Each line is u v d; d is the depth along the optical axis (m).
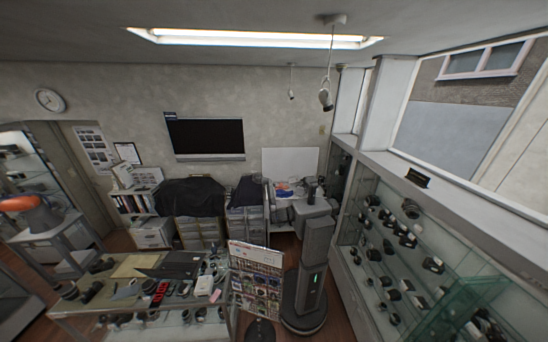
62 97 1.781
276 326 1.731
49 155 2.066
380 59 1.223
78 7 0.552
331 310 1.863
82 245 2.428
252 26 0.697
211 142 2.007
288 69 1.803
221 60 1.498
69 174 2.274
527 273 0.551
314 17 0.605
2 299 1.678
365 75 1.859
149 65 1.705
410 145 4.784
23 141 1.938
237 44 0.979
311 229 1.117
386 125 1.434
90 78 1.721
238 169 2.305
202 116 1.961
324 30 0.733
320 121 2.080
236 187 2.420
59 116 1.861
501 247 0.611
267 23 0.664
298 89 1.898
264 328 1.696
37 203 1.668
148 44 0.995
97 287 1.199
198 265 1.385
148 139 2.040
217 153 2.075
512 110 2.808
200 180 2.206
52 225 1.783
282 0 0.494
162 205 2.065
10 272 1.564
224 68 1.760
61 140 2.177
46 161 2.040
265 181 1.765
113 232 2.842
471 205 0.808
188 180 2.196
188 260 1.425
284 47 1.014
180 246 2.447
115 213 2.810
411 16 0.588
